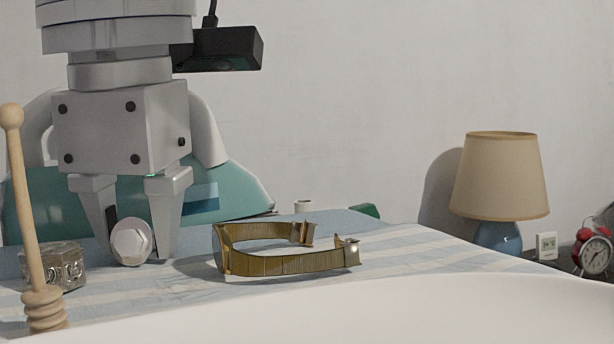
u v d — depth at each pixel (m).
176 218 0.326
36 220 0.400
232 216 0.505
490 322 0.186
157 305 0.266
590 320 0.172
